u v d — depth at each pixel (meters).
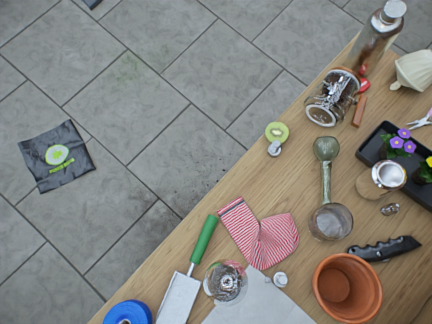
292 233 0.858
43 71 1.982
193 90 1.938
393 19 0.790
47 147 1.854
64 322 1.639
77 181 1.811
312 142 0.940
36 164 1.814
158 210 1.763
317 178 0.913
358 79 0.904
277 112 1.894
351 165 0.921
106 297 1.660
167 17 2.066
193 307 0.836
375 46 0.853
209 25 2.049
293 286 0.844
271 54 1.989
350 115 0.959
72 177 1.809
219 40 2.019
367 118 0.955
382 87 0.979
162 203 1.772
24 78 1.974
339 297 0.831
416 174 0.870
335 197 0.899
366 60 0.907
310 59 1.976
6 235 1.747
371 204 0.893
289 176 0.916
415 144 0.904
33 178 1.820
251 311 0.831
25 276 1.695
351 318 0.743
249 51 1.997
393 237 0.871
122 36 2.036
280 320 0.825
